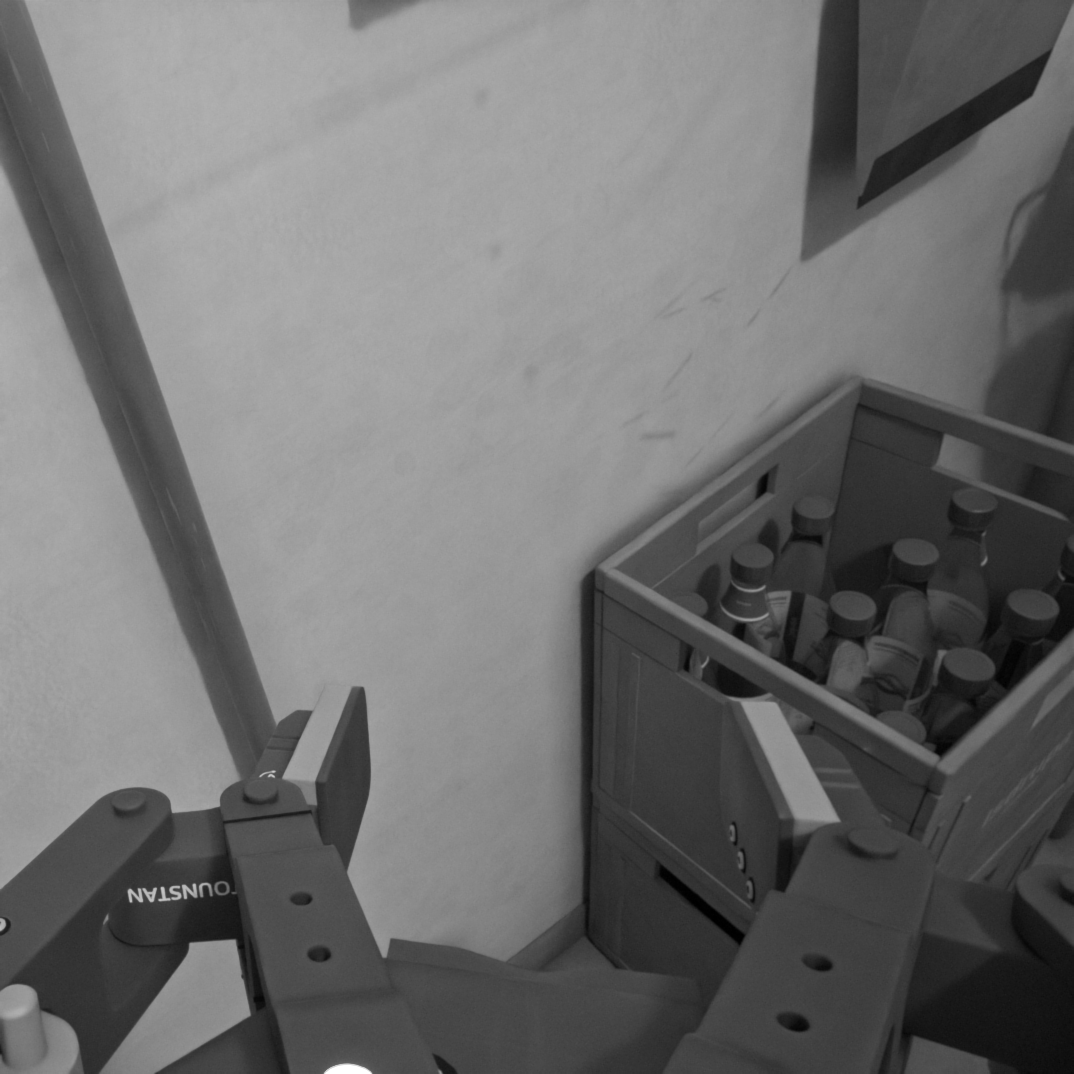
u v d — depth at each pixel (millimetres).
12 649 560
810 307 773
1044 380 1084
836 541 944
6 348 471
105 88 432
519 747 888
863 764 610
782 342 778
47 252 457
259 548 612
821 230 731
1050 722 637
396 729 779
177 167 466
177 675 633
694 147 622
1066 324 1043
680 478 800
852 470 886
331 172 506
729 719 139
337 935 94
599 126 576
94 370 498
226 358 532
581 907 1143
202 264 498
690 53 582
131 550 566
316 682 703
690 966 971
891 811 609
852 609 712
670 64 578
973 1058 945
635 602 744
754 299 731
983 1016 91
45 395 492
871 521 895
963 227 832
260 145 480
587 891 1135
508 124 544
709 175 642
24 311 466
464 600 738
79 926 112
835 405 823
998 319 951
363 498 634
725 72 603
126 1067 842
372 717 756
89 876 118
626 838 960
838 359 833
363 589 677
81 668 592
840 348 826
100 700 612
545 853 1026
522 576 759
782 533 891
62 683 590
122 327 454
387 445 621
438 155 532
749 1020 75
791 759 122
